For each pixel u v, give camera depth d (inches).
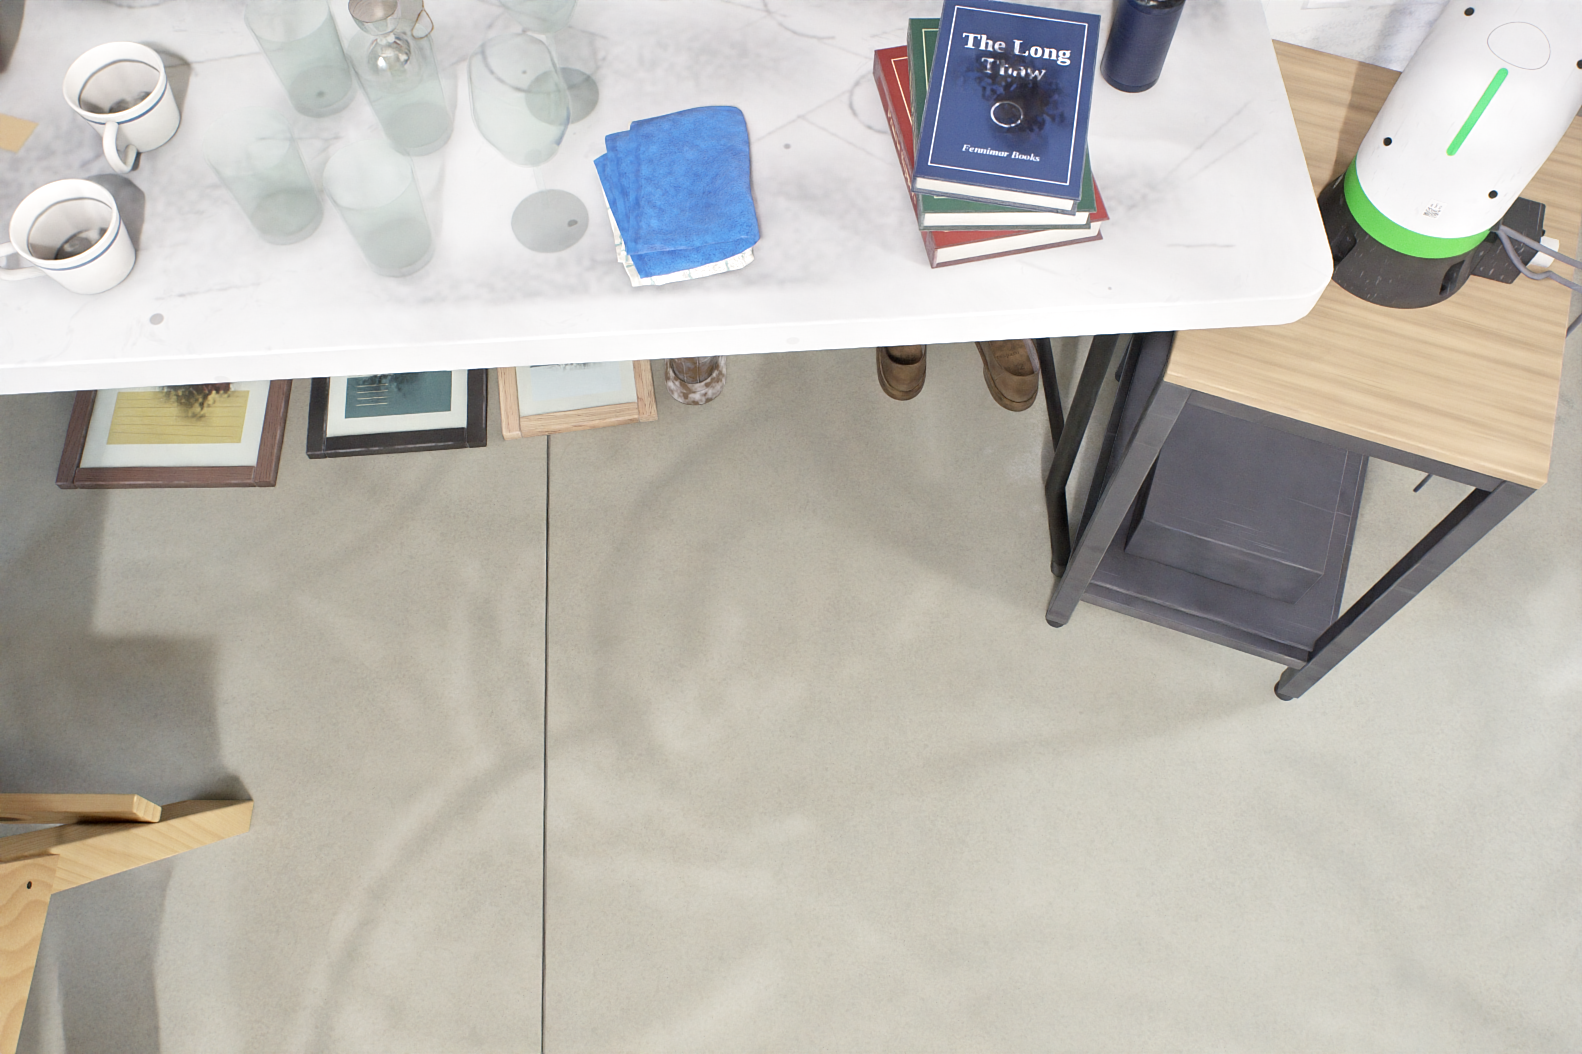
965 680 70.77
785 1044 63.36
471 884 66.32
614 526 74.31
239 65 50.00
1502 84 41.42
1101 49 50.54
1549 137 42.53
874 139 48.73
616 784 68.40
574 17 51.06
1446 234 46.29
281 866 66.63
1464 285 50.15
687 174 46.50
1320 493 64.40
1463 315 49.61
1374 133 46.26
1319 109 53.56
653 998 64.18
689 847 67.12
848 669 70.98
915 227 47.14
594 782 68.44
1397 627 72.11
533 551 73.67
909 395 76.96
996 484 75.50
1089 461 76.12
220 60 50.10
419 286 46.02
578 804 67.97
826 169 48.16
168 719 69.68
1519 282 50.22
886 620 72.12
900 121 47.56
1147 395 71.14
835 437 76.67
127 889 66.14
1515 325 49.44
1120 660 71.26
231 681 70.54
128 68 48.16
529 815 67.73
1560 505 75.14
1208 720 69.94
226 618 71.98
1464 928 65.70
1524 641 71.82
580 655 71.23
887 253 46.68
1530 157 42.88
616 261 46.49
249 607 72.24
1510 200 45.33
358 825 67.48
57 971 64.54
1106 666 71.12
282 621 71.93
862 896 66.18
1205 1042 63.50
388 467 75.74
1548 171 52.35
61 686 70.38
